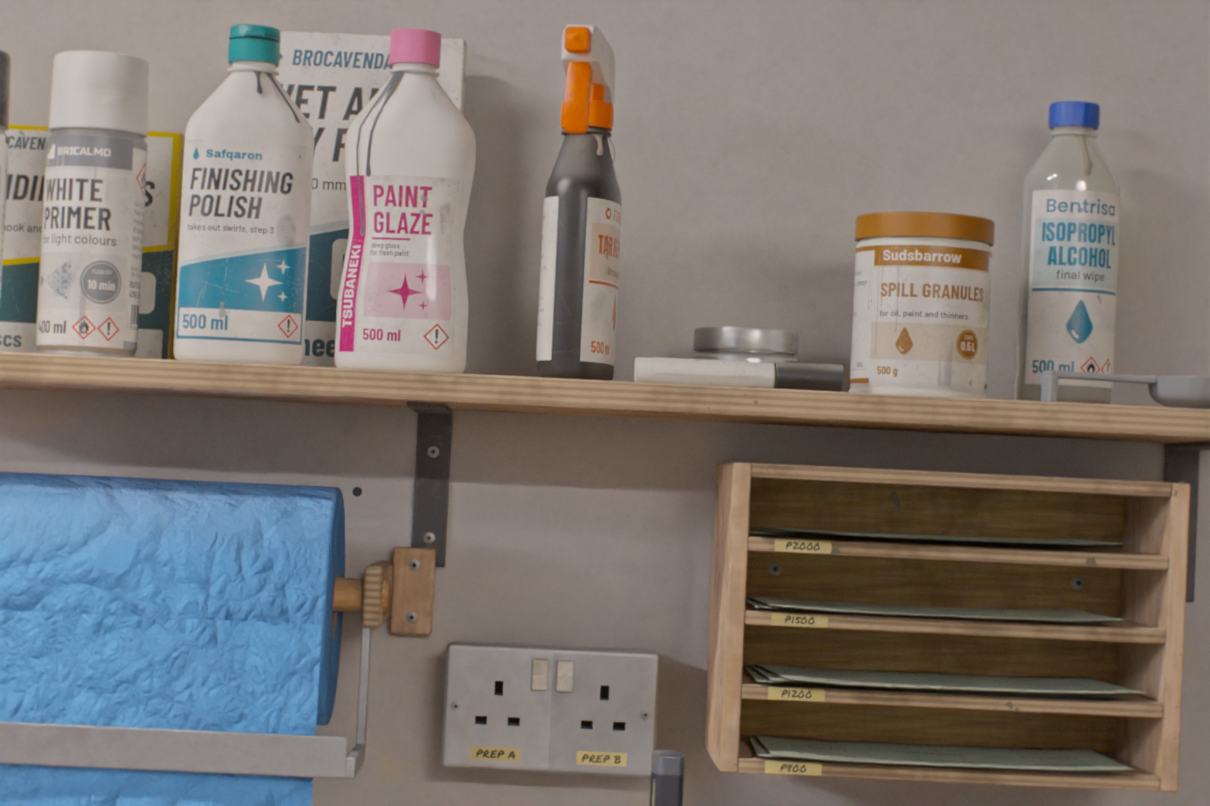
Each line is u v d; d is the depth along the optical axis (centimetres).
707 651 186.3
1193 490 186.7
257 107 172.5
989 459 187.0
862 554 170.2
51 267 171.9
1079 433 172.1
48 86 186.7
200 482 173.7
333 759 164.1
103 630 166.4
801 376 170.0
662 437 186.7
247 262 171.7
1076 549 179.9
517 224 187.0
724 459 186.7
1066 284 179.3
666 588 186.4
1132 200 187.8
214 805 164.9
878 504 184.0
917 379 170.2
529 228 187.0
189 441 186.1
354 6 187.3
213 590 167.0
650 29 187.6
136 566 167.2
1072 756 177.7
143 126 173.9
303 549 168.1
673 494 186.6
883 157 187.6
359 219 173.4
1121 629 170.3
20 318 180.5
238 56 173.0
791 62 187.7
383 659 185.8
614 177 173.9
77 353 171.0
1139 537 179.2
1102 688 173.6
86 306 171.1
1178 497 170.6
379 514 186.2
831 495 184.0
